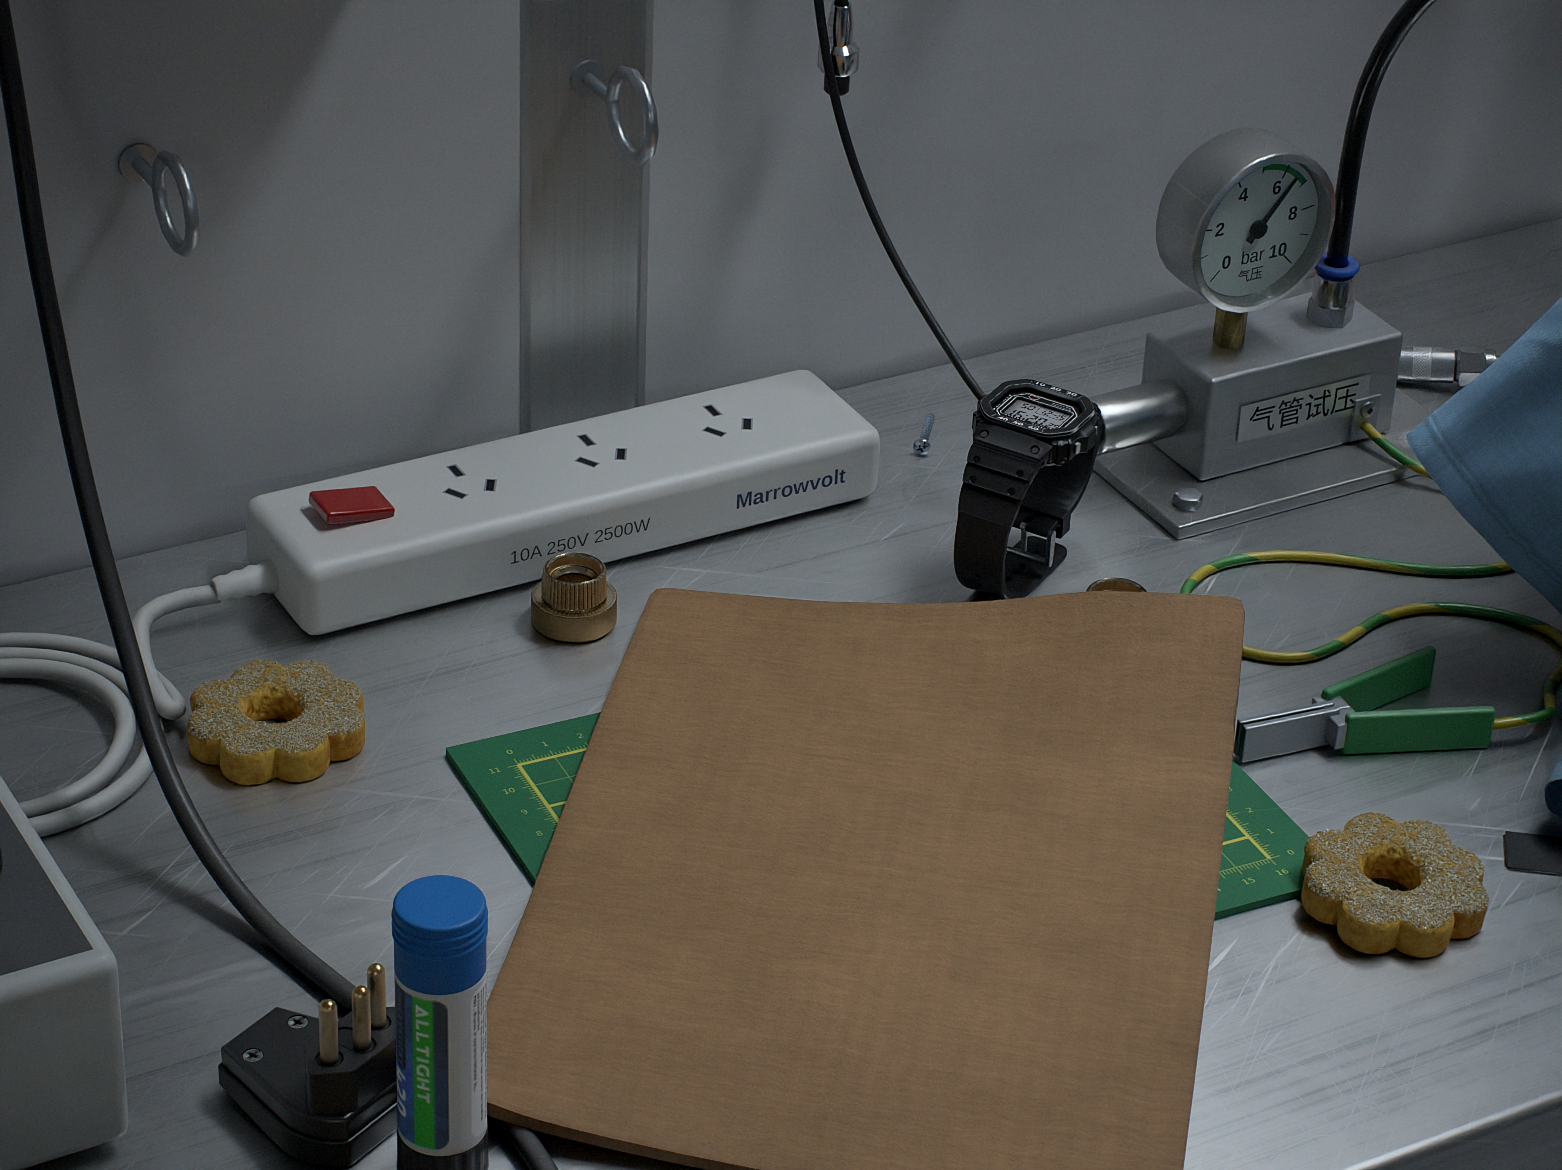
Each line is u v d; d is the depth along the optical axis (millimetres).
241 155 1249
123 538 1301
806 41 1344
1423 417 1411
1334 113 1494
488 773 1187
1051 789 1185
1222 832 1168
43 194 1218
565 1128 1030
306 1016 1055
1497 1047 1093
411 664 1246
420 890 982
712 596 1279
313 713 1196
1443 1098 1072
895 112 1381
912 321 1436
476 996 987
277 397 1305
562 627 1256
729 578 1301
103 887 1132
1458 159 1543
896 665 1241
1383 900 1129
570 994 1083
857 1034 1075
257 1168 1024
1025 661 1236
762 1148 1032
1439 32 1501
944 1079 1062
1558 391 1199
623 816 1163
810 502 1334
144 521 1302
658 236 1354
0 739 1198
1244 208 1322
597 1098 1042
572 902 1123
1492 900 1156
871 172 1389
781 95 1350
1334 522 1352
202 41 1220
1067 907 1131
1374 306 1503
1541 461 1204
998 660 1238
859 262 1408
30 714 1211
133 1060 1062
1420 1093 1073
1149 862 1153
